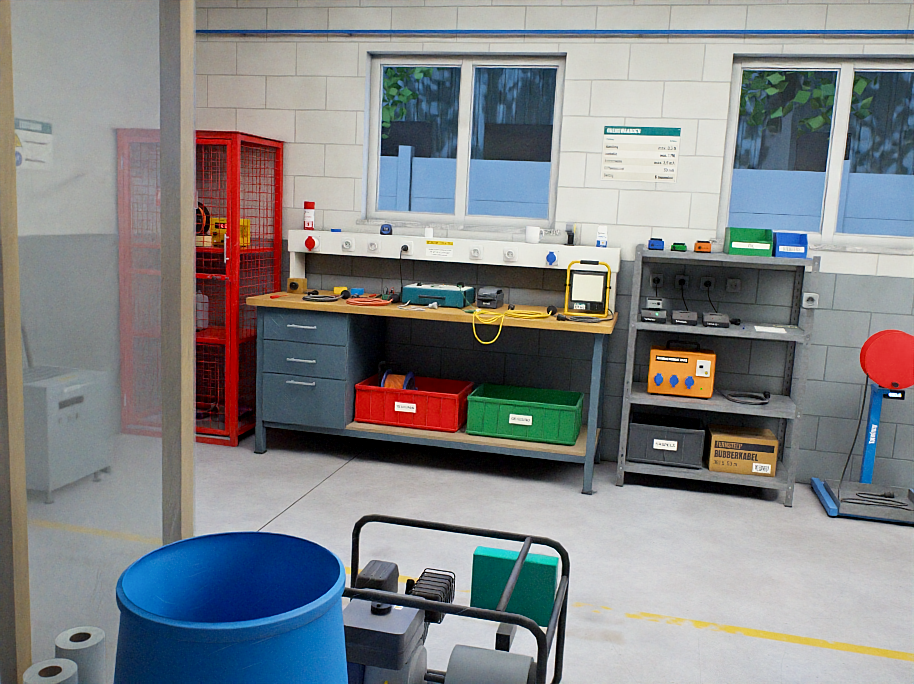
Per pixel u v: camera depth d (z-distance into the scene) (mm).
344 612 2145
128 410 4989
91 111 4553
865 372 4288
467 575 3289
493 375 5042
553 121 4861
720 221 4710
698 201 4627
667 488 4500
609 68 4638
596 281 4509
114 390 4958
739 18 4449
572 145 4744
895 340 4126
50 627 2735
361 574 2351
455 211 5057
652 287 4751
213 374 5486
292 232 5002
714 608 3113
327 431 4643
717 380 4739
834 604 3198
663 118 4609
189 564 1532
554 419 4428
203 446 4837
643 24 4565
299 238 4996
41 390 3706
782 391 4665
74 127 4433
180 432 1644
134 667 1270
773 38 4424
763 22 4424
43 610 2844
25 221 4147
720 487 4564
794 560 3605
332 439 5120
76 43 4394
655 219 4694
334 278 5193
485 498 4194
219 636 1220
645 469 4447
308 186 5148
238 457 4662
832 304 4541
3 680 1837
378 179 5155
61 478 3837
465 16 4782
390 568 2400
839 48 4357
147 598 1465
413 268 5065
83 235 4574
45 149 4234
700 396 4427
